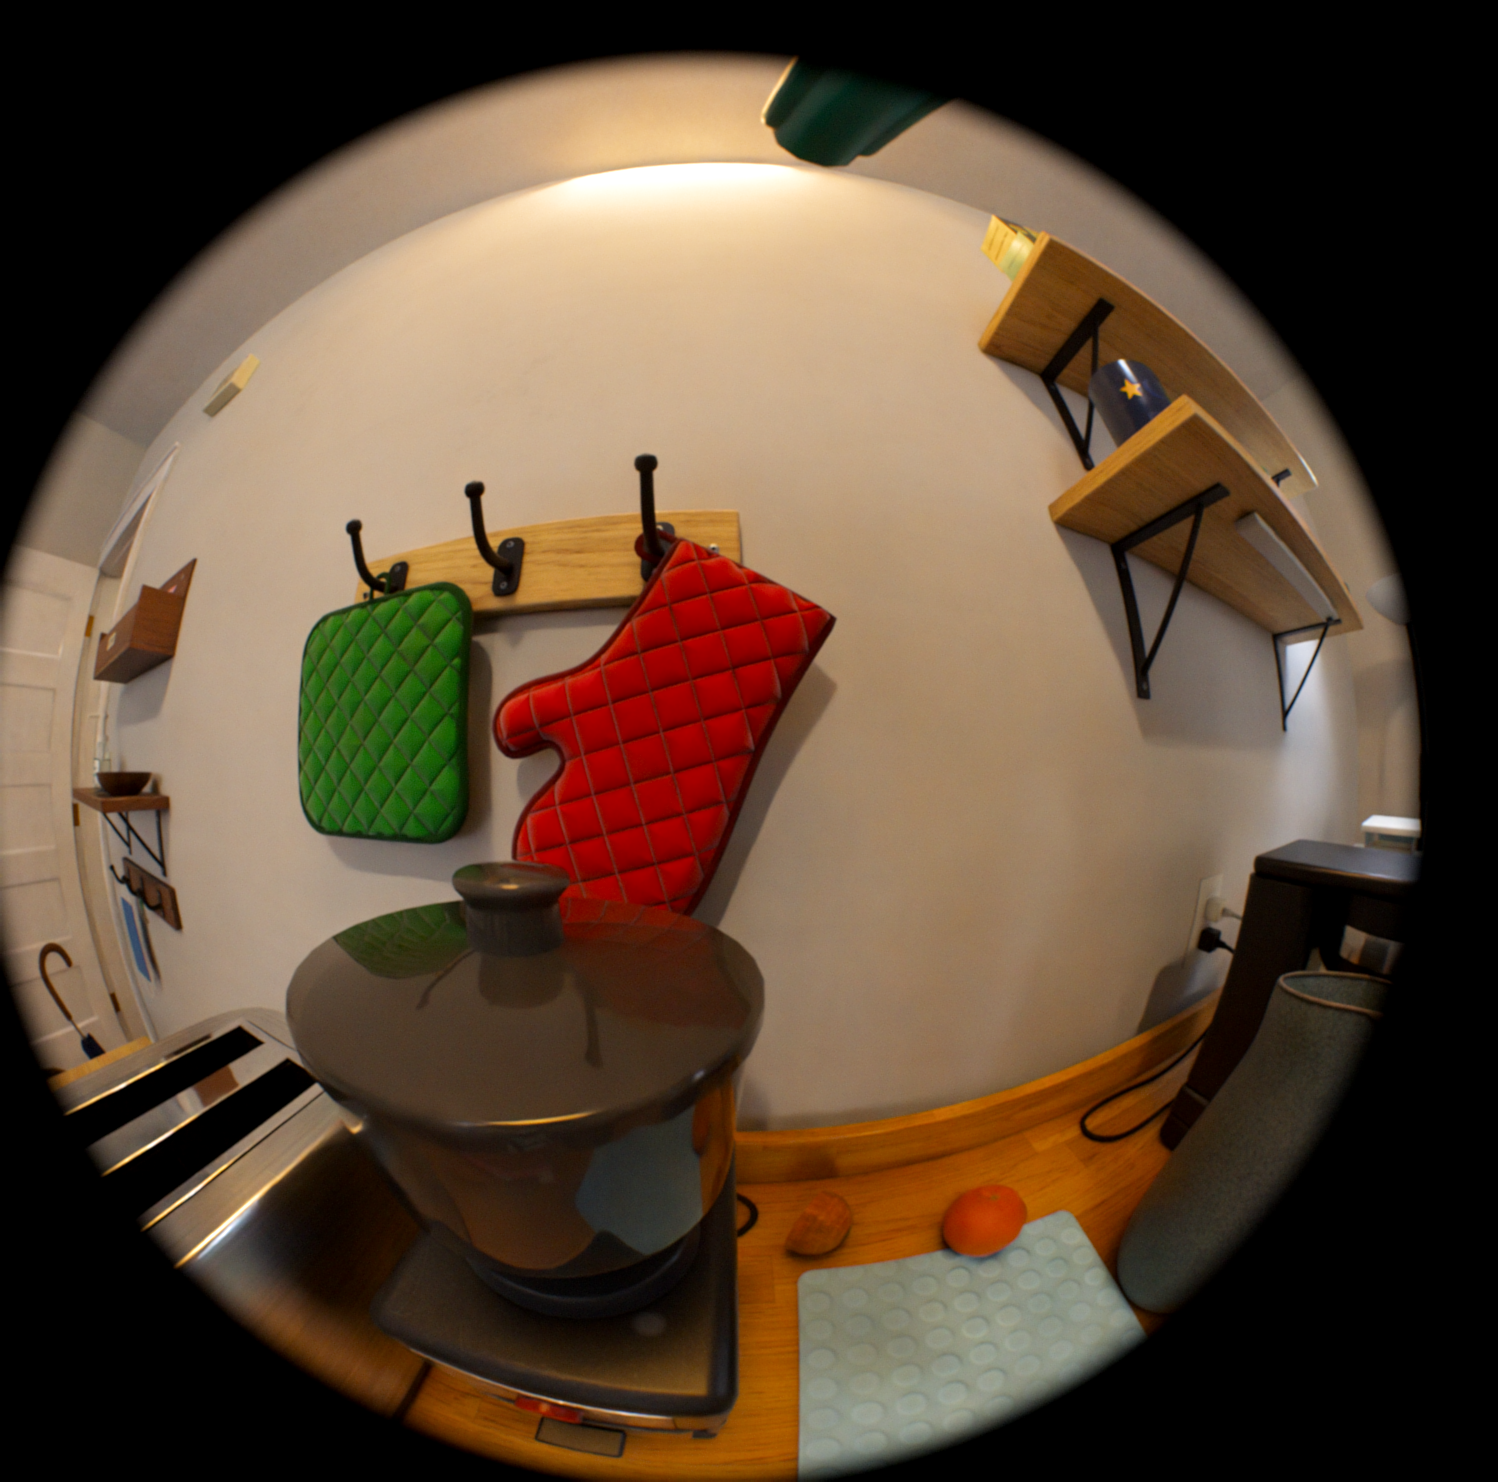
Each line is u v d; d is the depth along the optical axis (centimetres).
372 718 26.3
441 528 30.0
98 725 33.7
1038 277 13.5
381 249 31.9
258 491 31.5
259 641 31.1
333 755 26.5
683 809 24.6
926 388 28.1
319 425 31.0
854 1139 25.3
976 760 28.4
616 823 24.8
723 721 24.4
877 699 28.7
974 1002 28.4
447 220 31.0
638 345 29.2
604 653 25.6
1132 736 27.6
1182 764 27.2
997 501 28.0
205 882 32.0
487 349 29.9
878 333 28.2
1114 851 27.8
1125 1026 27.5
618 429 29.3
